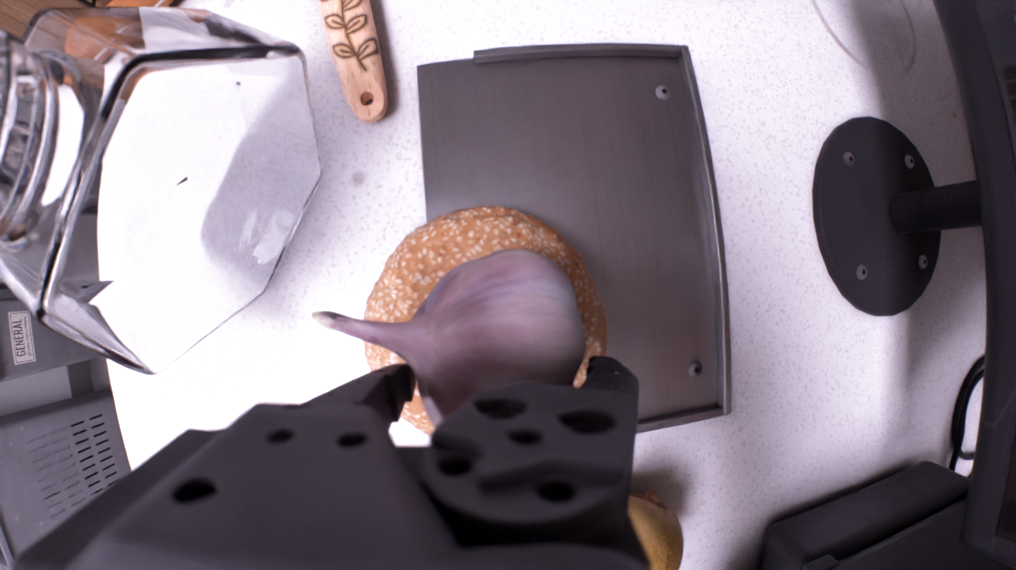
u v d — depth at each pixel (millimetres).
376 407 87
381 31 153
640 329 154
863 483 161
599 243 153
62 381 935
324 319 91
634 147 153
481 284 92
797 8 155
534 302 87
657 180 153
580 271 131
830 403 159
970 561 84
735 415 158
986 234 80
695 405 155
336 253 155
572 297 98
